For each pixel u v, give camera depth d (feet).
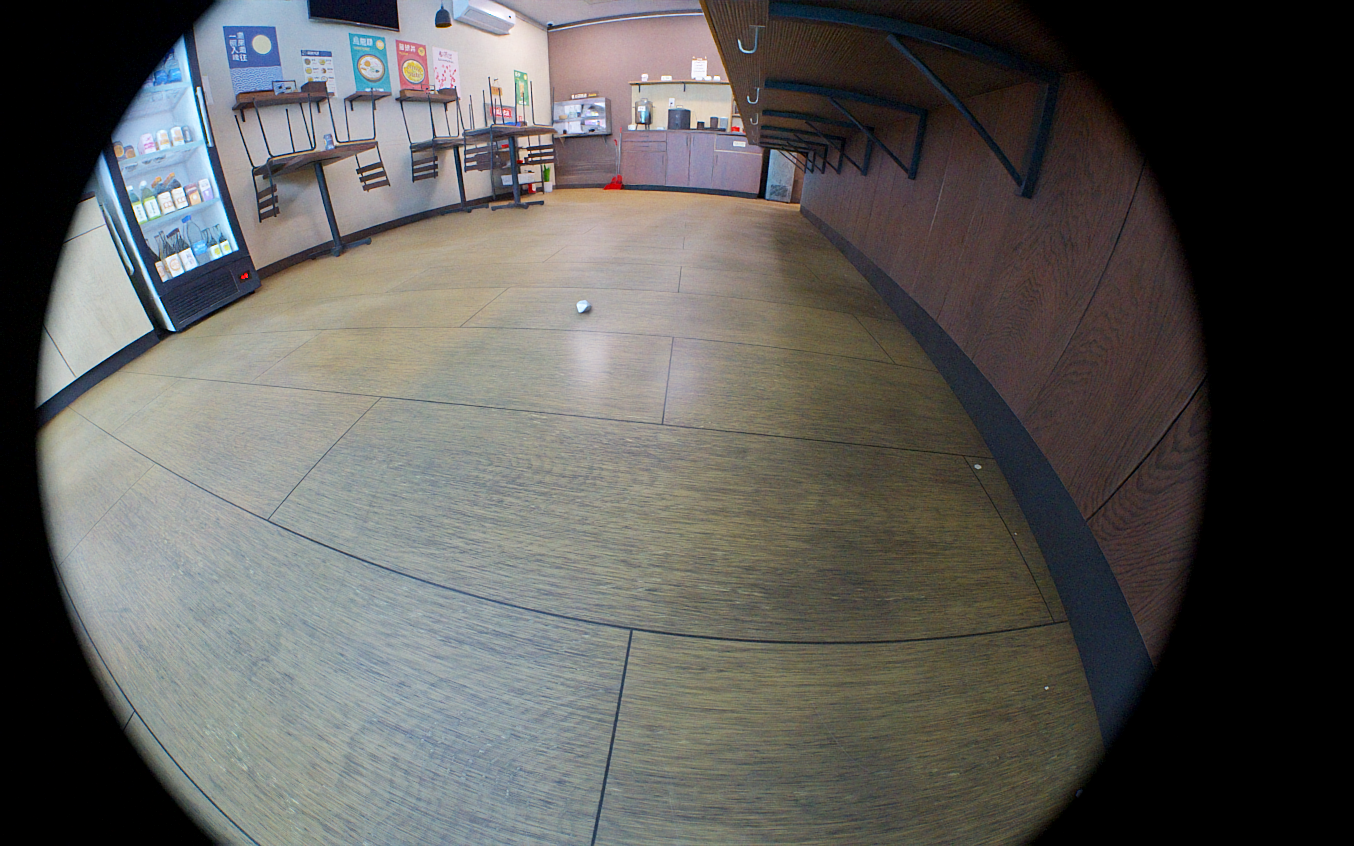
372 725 0.758
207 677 0.711
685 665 0.969
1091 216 0.847
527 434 1.808
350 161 7.543
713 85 12.793
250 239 5.775
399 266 5.030
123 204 2.316
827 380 2.218
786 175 13.593
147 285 3.361
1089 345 0.945
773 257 4.922
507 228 7.094
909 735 0.707
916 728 0.717
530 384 2.169
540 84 13.975
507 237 6.177
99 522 1.061
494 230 7.005
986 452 1.643
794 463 1.635
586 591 1.170
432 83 8.847
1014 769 0.520
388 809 0.583
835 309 3.292
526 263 4.486
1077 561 0.869
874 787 0.618
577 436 1.796
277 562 1.140
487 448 1.726
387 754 0.702
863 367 2.373
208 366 2.705
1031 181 1.196
